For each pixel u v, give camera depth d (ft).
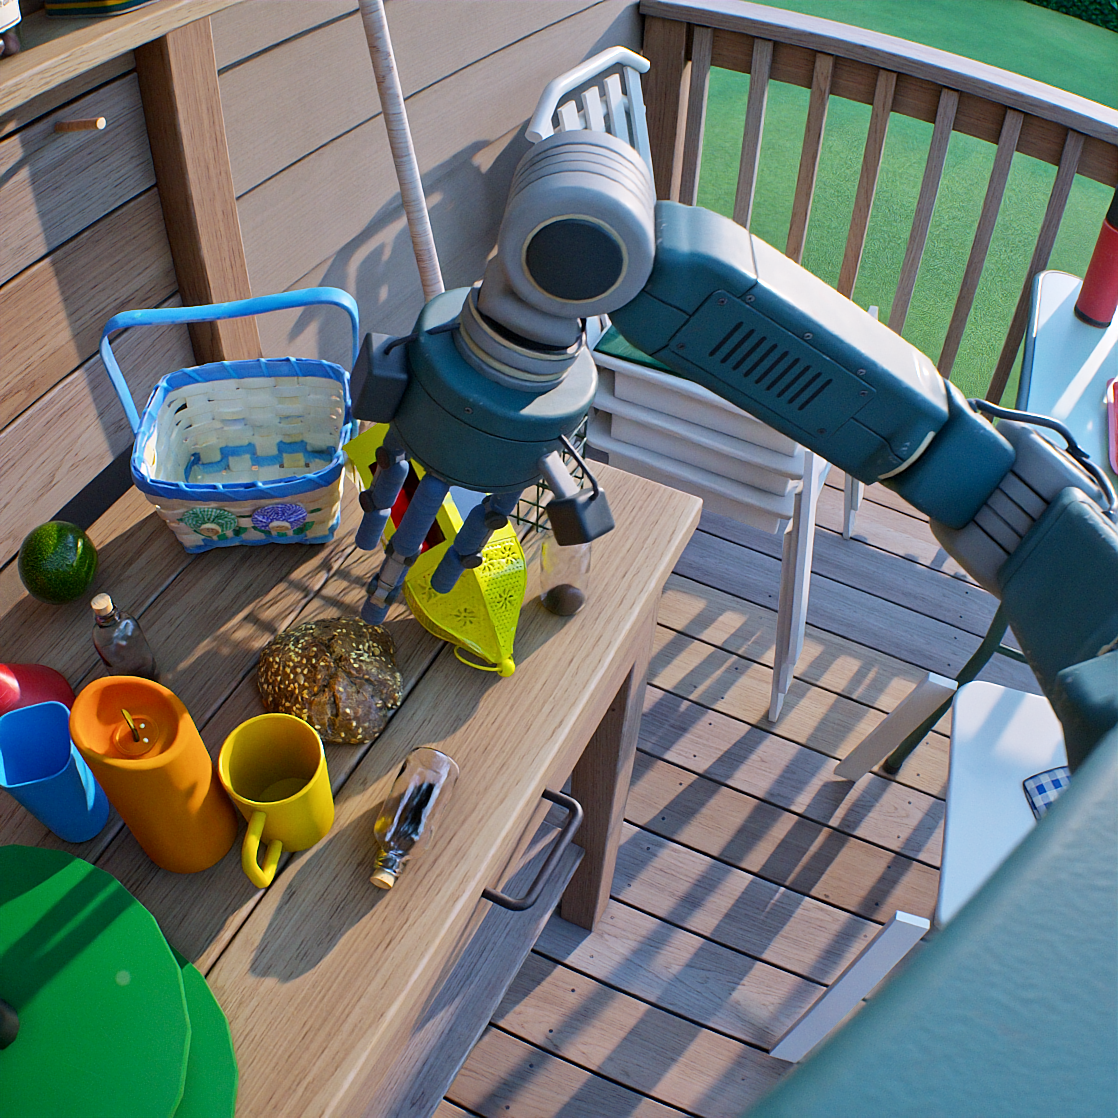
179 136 2.526
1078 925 0.422
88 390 2.771
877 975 3.840
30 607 2.576
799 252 6.360
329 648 2.359
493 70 4.417
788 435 1.601
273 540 2.683
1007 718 4.265
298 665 2.313
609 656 2.520
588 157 1.333
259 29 2.882
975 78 4.858
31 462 2.647
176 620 2.562
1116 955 0.409
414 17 3.660
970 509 1.622
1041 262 5.500
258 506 2.509
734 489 5.283
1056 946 0.416
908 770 5.652
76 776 1.919
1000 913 0.431
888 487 1.669
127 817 1.876
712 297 1.401
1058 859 0.449
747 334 1.445
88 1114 1.352
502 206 5.031
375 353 1.561
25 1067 1.393
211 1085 1.701
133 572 2.678
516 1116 4.261
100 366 2.781
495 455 1.588
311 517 2.608
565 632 2.569
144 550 2.738
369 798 2.219
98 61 1.710
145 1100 1.385
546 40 4.760
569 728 2.374
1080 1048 0.377
